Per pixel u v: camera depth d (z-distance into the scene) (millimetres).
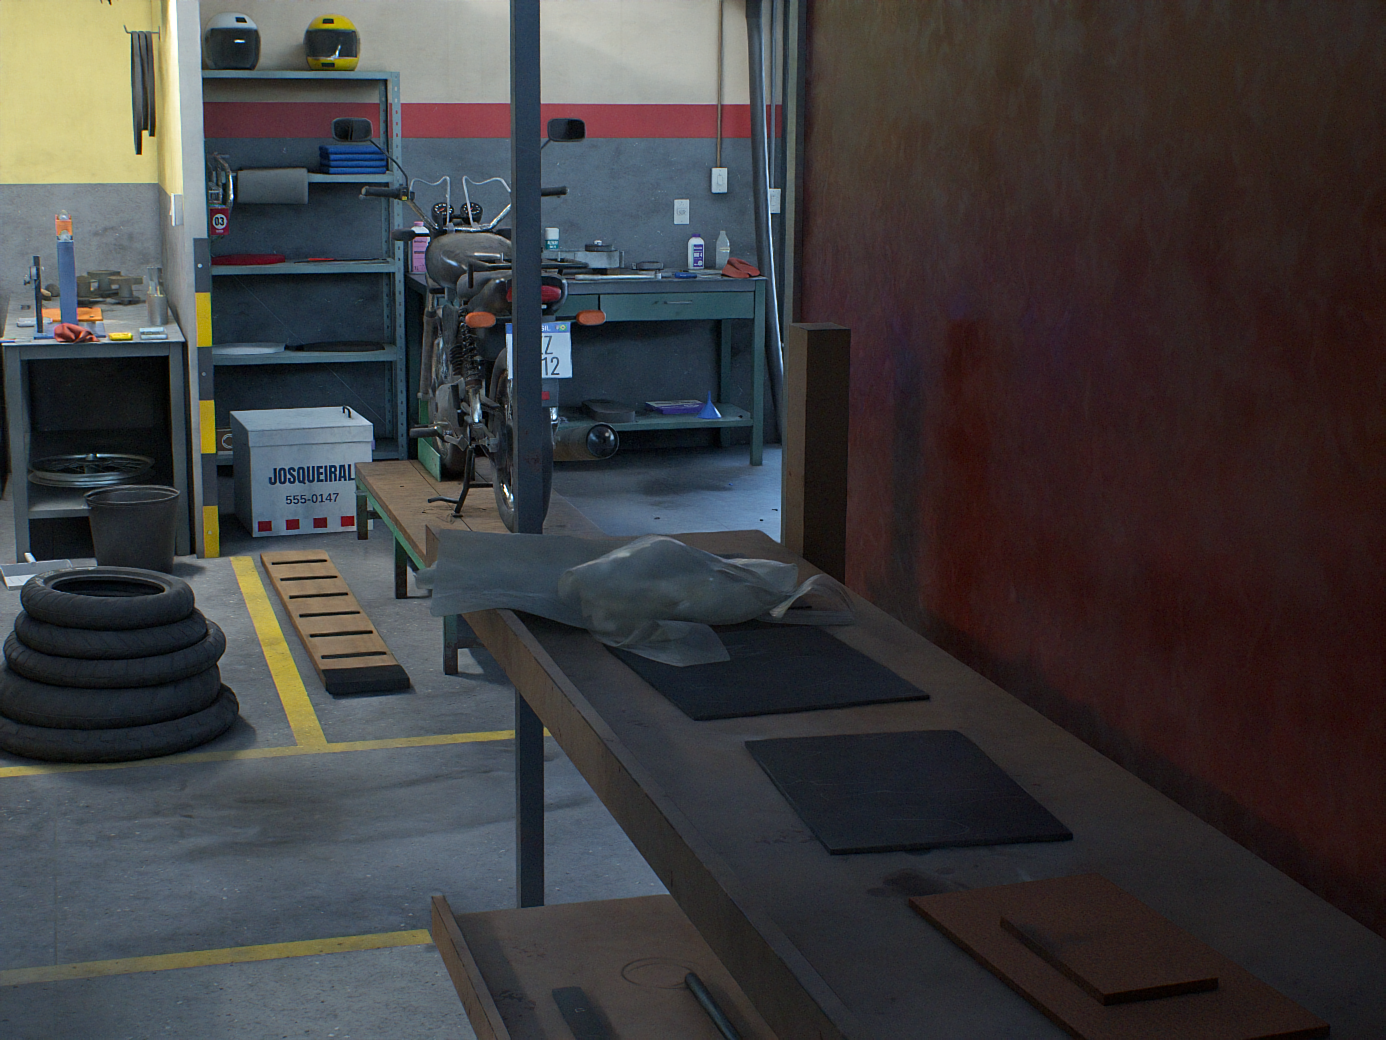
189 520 8640
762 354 10197
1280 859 1351
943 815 1244
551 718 1464
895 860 1183
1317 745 1305
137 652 5859
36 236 9774
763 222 10410
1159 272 1465
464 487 7540
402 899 4889
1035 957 1043
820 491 1911
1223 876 1164
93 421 10000
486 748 5980
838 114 2049
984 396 1754
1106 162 1531
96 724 5826
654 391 10705
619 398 10663
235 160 9946
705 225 10611
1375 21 1213
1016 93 1669
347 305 10213
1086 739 1605
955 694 1500
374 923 4750
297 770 5779
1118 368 1528
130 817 5406
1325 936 1084
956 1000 1005
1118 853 1197
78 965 4513
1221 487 1399
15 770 5756
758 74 10381
